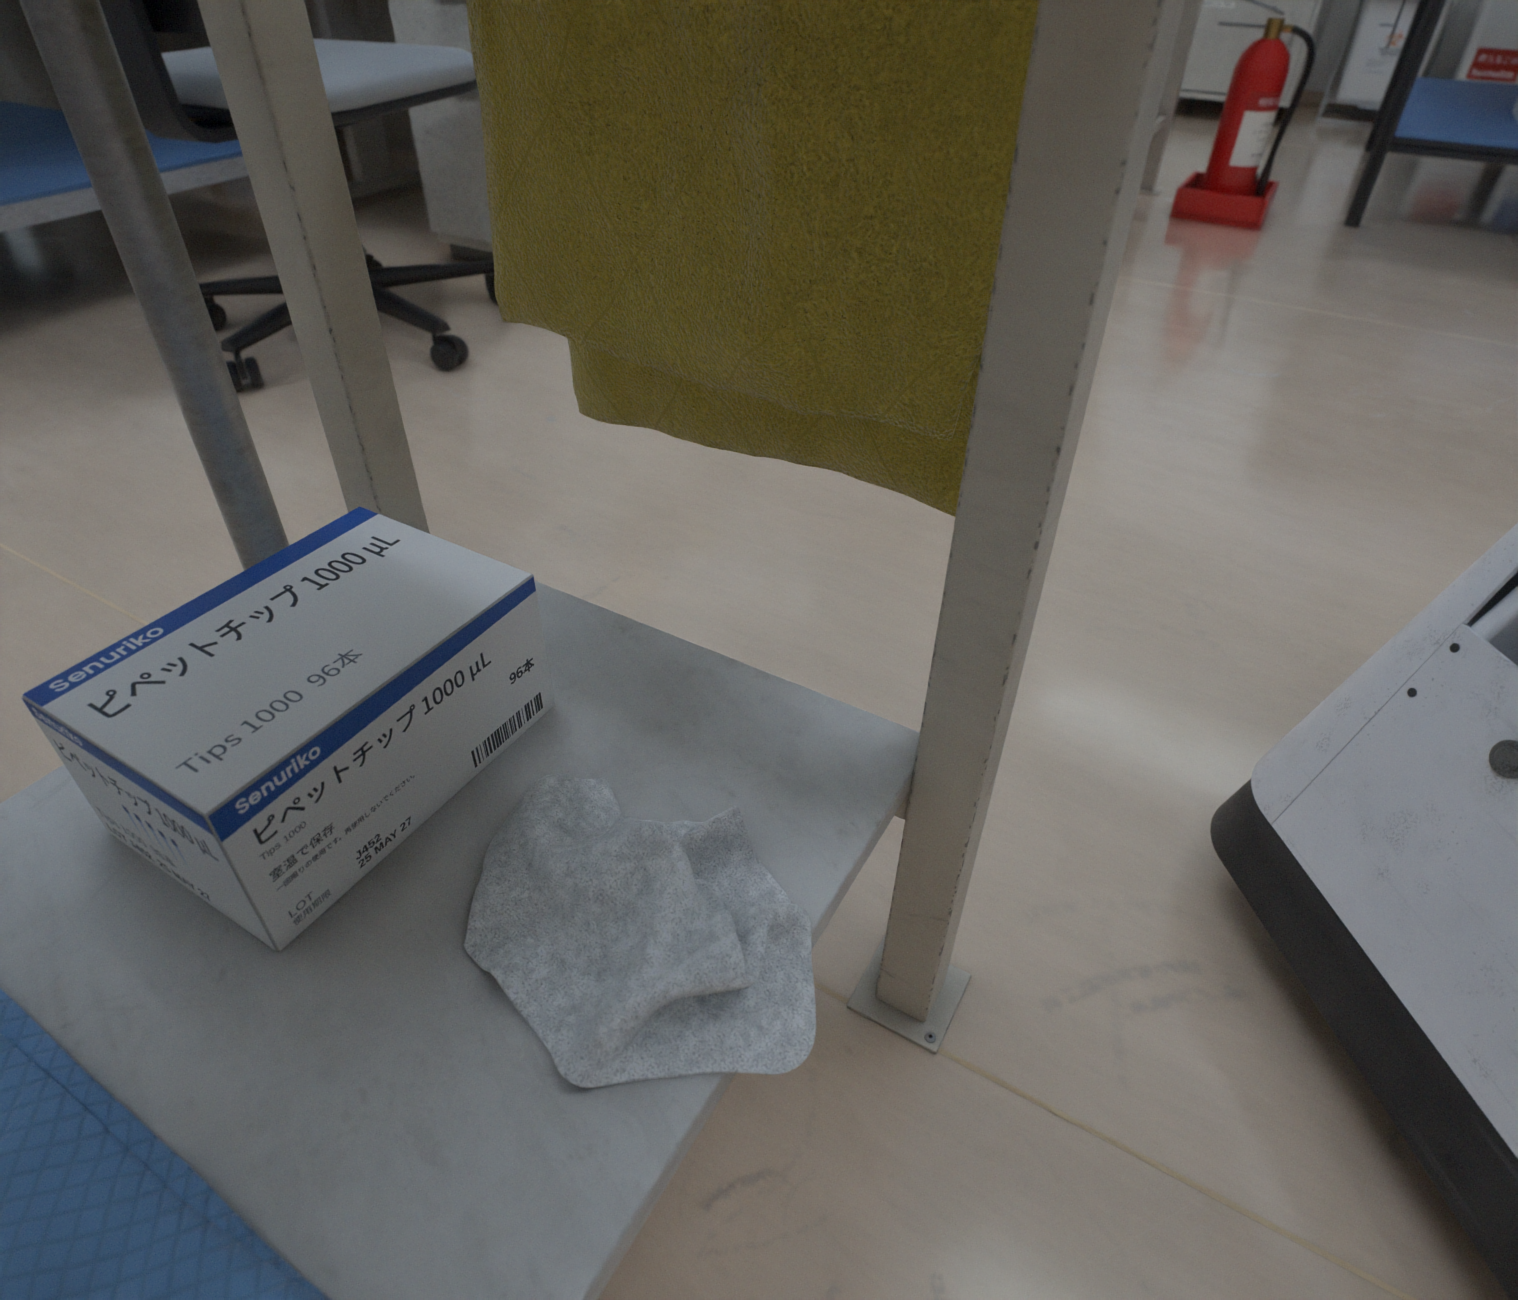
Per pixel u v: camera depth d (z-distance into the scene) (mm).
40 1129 366
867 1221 567
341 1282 332
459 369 1586
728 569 1121
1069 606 1070
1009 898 755
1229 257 2160
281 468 1306
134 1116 374
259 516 596
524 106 538
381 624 477
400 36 1786
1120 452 1374
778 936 440
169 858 449
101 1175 355
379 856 476
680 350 583
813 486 1281
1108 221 329
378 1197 355
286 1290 325
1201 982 697
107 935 442
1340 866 614
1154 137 2571
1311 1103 627
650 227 550
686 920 420
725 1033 406
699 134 502
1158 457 1363
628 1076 391
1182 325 1799
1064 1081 637
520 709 543
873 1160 595
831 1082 635
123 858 478
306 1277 334
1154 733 908
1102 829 812
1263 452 1381
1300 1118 619
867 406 534
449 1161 365
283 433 1391
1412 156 3108
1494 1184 504
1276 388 1568
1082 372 371
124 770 403
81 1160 360
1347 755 624
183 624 475
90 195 1700
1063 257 343
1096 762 876
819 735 557
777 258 509
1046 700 944
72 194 1674
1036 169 332
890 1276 544
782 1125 612
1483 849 534
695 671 601
